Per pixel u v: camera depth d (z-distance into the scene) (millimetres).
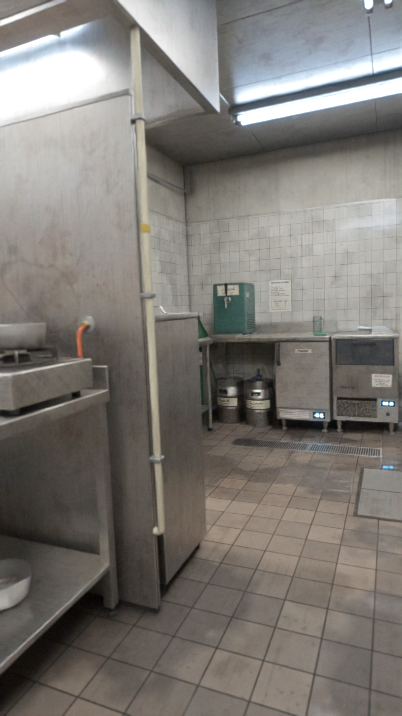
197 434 1926
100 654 1403
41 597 1377
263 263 4290
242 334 4006
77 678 1314
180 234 4425
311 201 4063
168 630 1495
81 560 1575
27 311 1650
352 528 2120
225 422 4167
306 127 3636
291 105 3083
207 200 4438
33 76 2347
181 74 1661
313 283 4133
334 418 3732
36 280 1618
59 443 1661
